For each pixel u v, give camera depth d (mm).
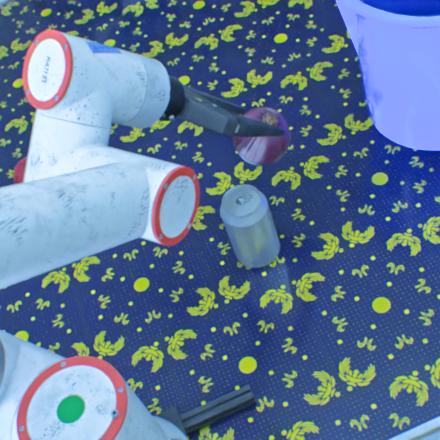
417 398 903
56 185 615
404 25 916
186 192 733
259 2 1440
